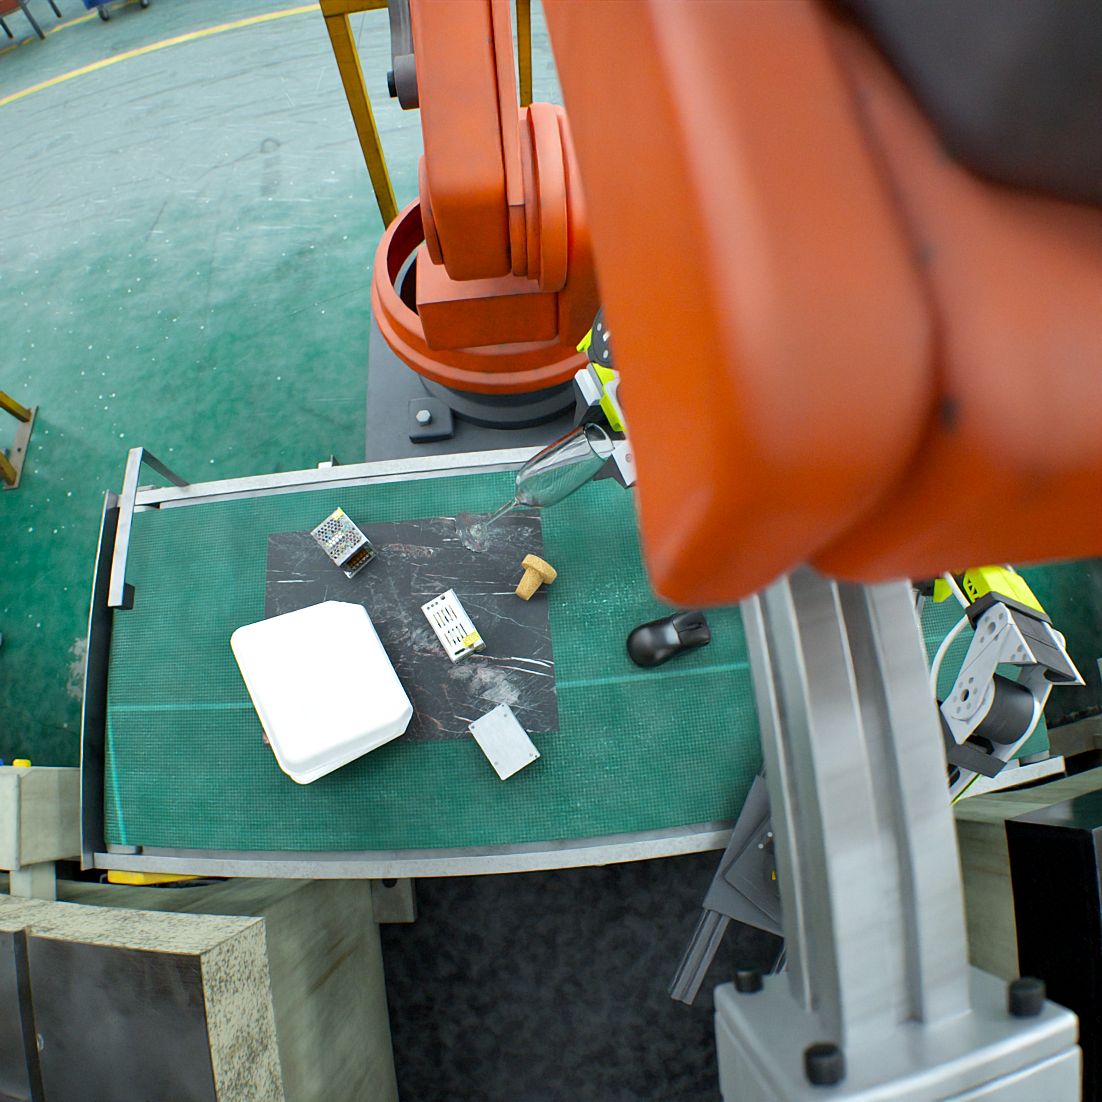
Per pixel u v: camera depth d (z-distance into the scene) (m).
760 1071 0.126
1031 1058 0.098
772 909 0.678
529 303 0.814
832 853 0.134
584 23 0.087
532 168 0.586
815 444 0.050
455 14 0.488
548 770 0.784
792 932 0.155
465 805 0.771
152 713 0.803
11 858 0.660
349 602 0.853
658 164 0.059
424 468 0.919
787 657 0.157
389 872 0.747
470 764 0.787
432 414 1.135
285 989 0.865
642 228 0.070
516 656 0.829
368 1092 1.103
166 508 0.901
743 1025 0.144
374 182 1.263
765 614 0.177
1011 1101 0.095
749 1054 0.135
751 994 0.162
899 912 0.134
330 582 0.862
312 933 1.022
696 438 0.060
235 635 0.696
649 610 0.848
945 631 0.832
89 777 0.768
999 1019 0.111
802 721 0.148
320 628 0.742
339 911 1.180
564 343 0.876
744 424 0.051
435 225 0.632
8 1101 0.422
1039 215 0.052
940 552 0.071
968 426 0.051
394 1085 1.278
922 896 0.130
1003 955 0.768
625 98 0.068
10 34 3.039
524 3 0.896
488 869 0.749
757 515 0.058
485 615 0.846
